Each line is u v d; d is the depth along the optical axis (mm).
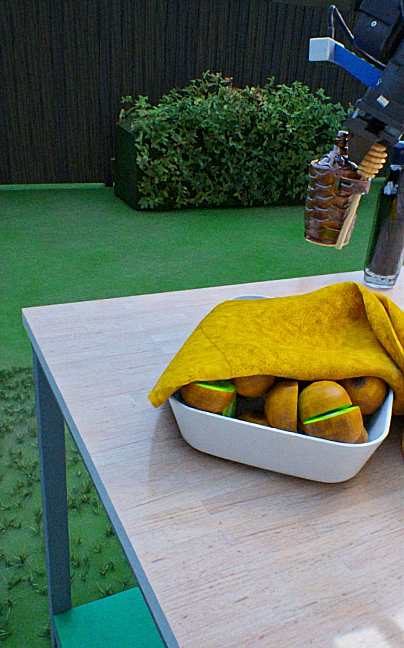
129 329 875
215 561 483
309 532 520
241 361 577
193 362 595
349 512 548
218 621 431
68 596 1162
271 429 545
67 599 1165
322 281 1132
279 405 578
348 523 534
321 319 685
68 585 1149
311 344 671
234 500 551
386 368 611
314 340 674
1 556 1565
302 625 433
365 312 704
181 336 866
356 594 463
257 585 464
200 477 578
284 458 564
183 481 571
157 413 676
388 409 593
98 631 1138
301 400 583
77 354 792
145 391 718
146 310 944
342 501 561
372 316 665
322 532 522
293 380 602
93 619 1162
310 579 473
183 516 527
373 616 445
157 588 454
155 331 875
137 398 702
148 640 1129
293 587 464
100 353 799
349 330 694
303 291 1075
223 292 1042
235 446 576
